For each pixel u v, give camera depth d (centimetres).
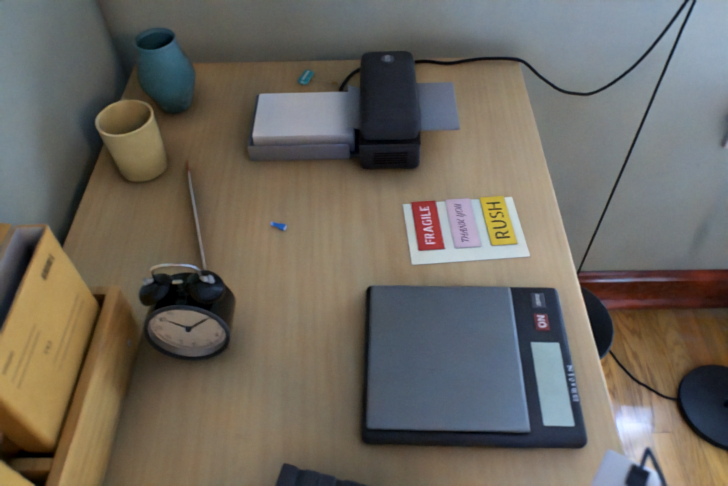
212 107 103.6
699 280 168.9
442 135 97.9
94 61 104.9
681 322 174.3
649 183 142.2
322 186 91.3
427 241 84.0
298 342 74.8
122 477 65.0
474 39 112.9
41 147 87.7
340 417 68.7
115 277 81.6
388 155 90.0
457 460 65.4
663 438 153.5
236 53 115.1
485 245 83.5
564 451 65.7
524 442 64.2
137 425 68.6
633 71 118.4
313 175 92.8
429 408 65.5
